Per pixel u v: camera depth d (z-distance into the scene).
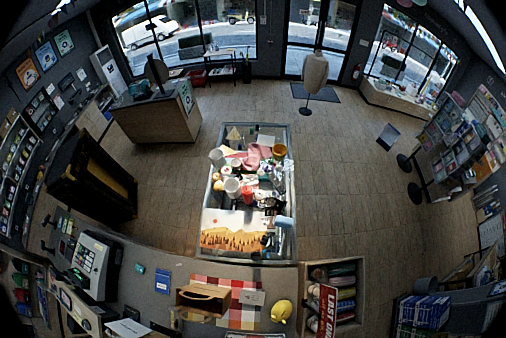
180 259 0.770
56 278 0.255
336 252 1.536
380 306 1.075
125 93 1.854
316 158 2.213
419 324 0.493
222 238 0.845
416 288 1.006
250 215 0.917
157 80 1.476
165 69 1.404
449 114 1.001
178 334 0.508
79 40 1.291
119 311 0.510
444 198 1.589
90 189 1.020
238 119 2.653
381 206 1.783
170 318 0.564
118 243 0.777
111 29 1.821
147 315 0.547
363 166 2.130
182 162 2.211
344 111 2.807
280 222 0.803
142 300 0.598
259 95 3.030
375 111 2.885
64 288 0.316
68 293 0.311
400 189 1.893
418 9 1.005
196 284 0.659
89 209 1.210
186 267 0.748
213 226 0.881
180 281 0.700
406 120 2.816
